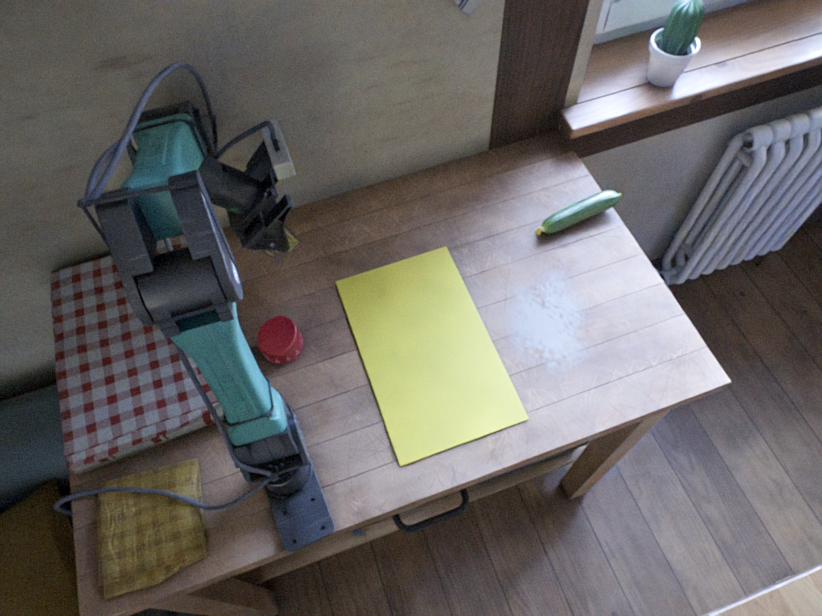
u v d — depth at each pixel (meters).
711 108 1.261
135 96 0.790
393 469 0.836
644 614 1.461
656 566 1.513
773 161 1.294
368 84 0.905
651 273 0.980
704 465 1.632
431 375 0.901
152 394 0.858
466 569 1.524
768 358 1.780
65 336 0.909
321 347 0.933
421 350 0.922
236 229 0.835
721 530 1.549
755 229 1.555
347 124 0.956
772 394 1.725
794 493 1.589
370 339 0.934
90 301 0.940
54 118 0.777
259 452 0.718
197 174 0.526
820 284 1.898
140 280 0.529
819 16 1.200
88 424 0.839
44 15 0.672
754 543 1.532
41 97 0.748
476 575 1.516
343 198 1.079
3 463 1.096
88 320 0.923
